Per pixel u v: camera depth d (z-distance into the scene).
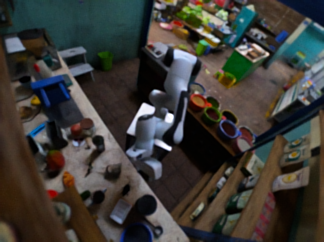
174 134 0.538
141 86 2.517
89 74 2.496
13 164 0.220
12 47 0.968
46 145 0.840
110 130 1.955
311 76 3.901
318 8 0.970
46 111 0.947
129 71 2.853
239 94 3.551
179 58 0.597
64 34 1.867
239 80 3.728
